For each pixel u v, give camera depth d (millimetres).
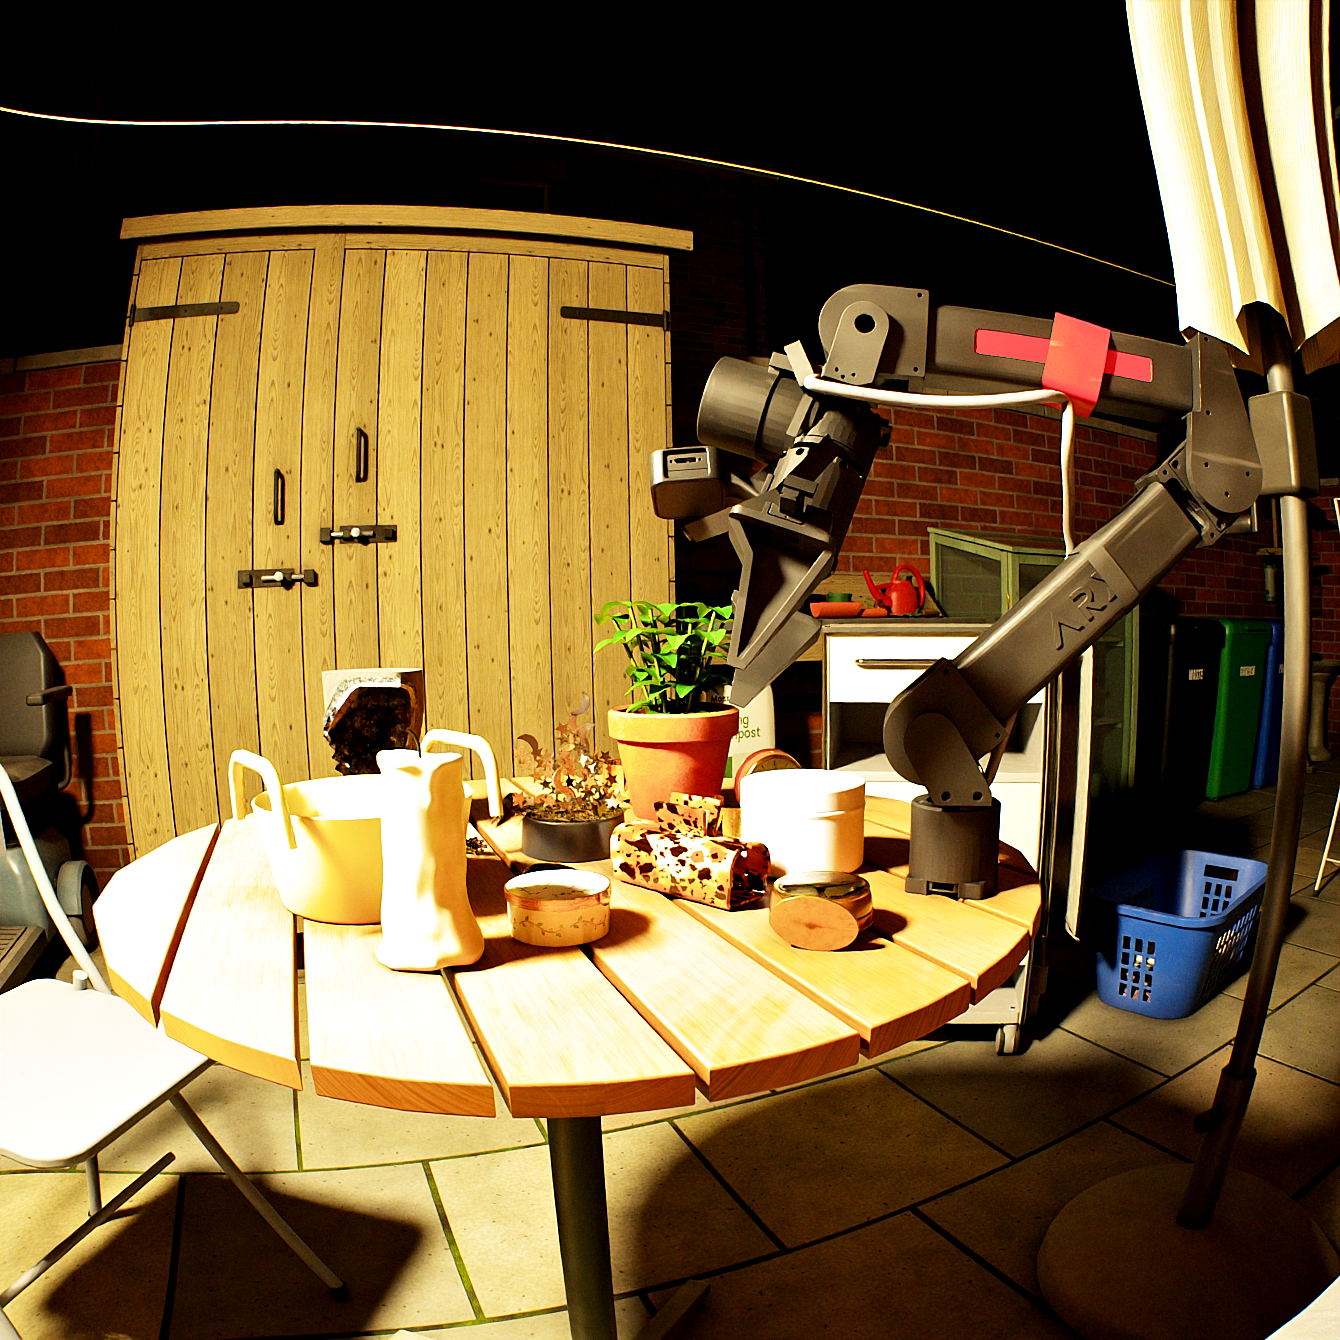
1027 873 610
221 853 680
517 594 2316
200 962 445
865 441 556
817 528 482
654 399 2412
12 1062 711
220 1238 1050
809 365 545
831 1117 1525
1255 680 3820
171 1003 386
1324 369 6713
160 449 1928
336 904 520
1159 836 3319
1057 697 1728
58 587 2384
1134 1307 801
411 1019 396
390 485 2167
